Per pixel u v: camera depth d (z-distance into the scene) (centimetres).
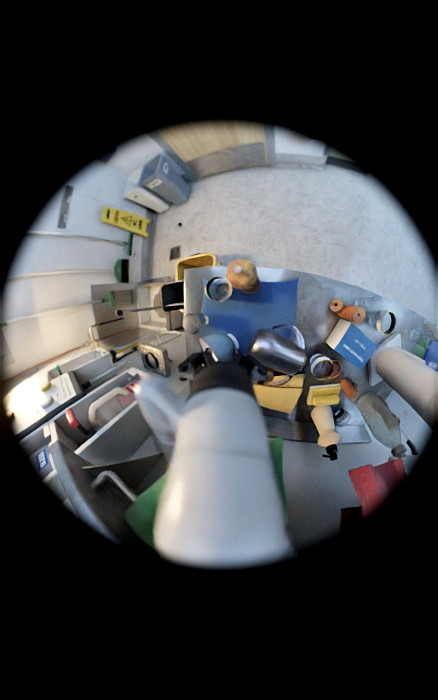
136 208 74.4
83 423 18.6
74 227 32.6
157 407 8.0
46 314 37.7
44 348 38.9
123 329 120.2
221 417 6.8
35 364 31.0
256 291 25.3
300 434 29.5
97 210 40.9
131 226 79.5
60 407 13.8
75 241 40.1
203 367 17.4
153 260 127.8
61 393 17.2
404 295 41.3
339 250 62.4
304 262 80.2
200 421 6.7
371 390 21.3
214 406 7.7
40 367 34.9
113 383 30.6
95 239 55.9
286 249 81.3
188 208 88.5
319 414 26.7
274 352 21.3
